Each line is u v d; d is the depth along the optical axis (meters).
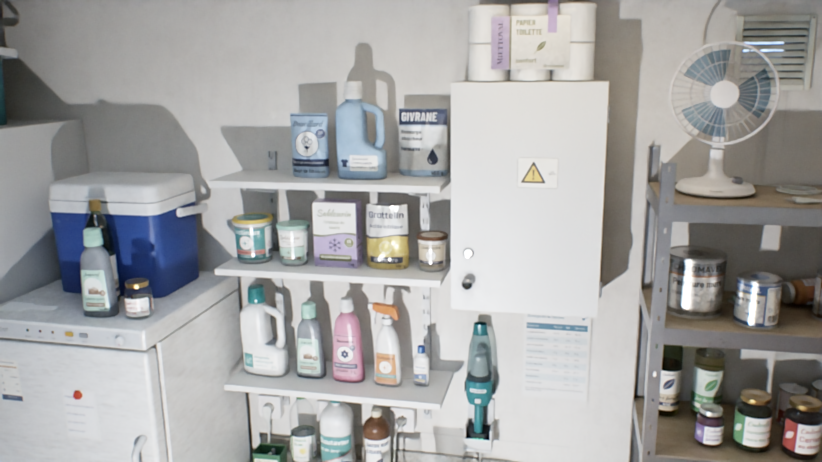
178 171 2.380
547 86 1.840
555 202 1.902
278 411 2.454
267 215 2.230
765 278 1.775
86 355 1.889
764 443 1.866
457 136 1.919
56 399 1.945
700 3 1.927
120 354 1.866
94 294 1.915
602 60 2.014
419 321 2.312
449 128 2.152
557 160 1.876
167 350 1.945
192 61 2.282
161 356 1.918
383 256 2.105
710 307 1.839
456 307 2.028
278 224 2.159
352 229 2.106
